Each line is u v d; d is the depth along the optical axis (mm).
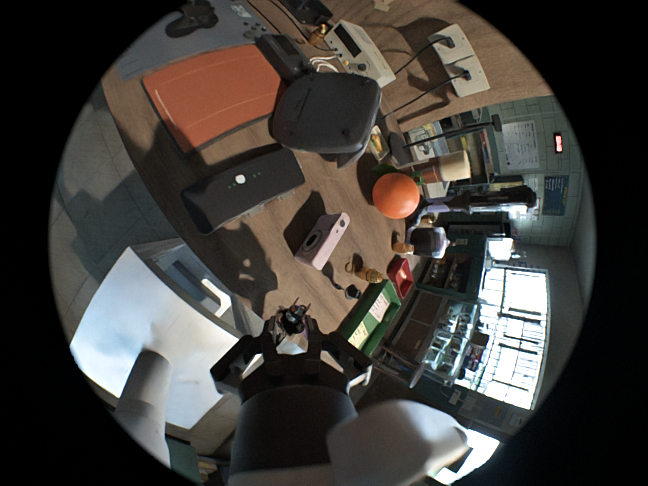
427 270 2253
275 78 197
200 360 275
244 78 170
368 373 109
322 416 51
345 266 314
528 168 1203
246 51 159
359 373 109
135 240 534
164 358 222
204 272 641
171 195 150
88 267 350
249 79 174
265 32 171
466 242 2133
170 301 248
